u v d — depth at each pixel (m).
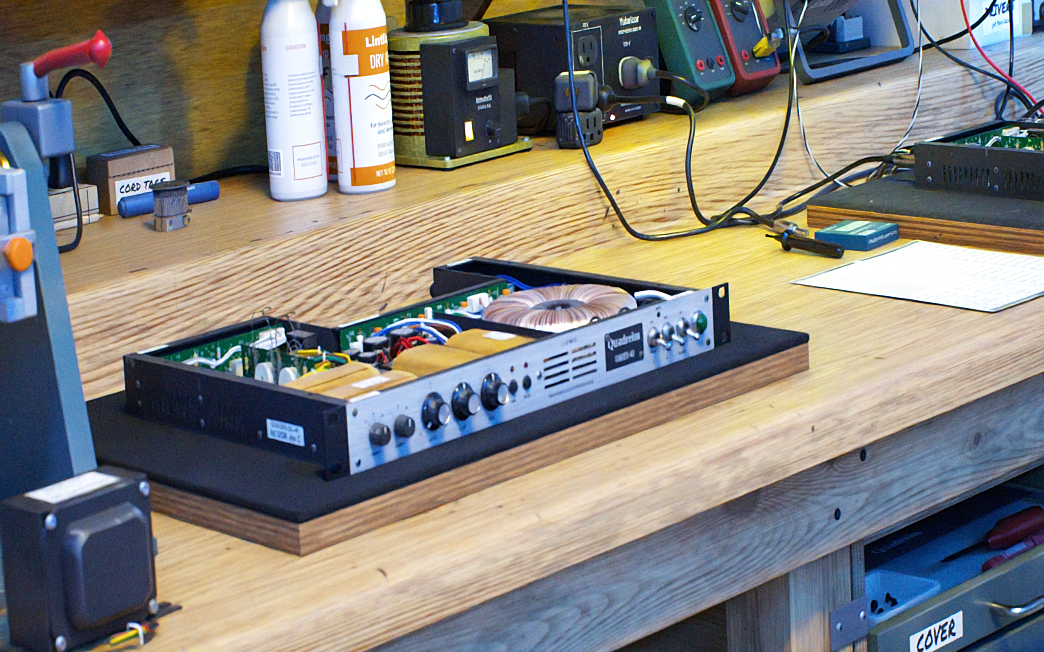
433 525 1.916
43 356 1.914
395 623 1.819
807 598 2.295
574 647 2.030
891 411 2.211
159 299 2.438
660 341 2.169
